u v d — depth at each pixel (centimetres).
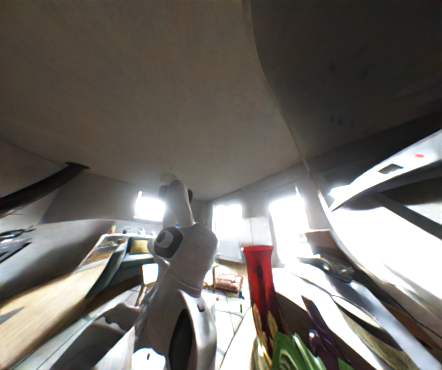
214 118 133.9
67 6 71.4
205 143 176.7
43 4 73.3
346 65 9.6
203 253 18.9
